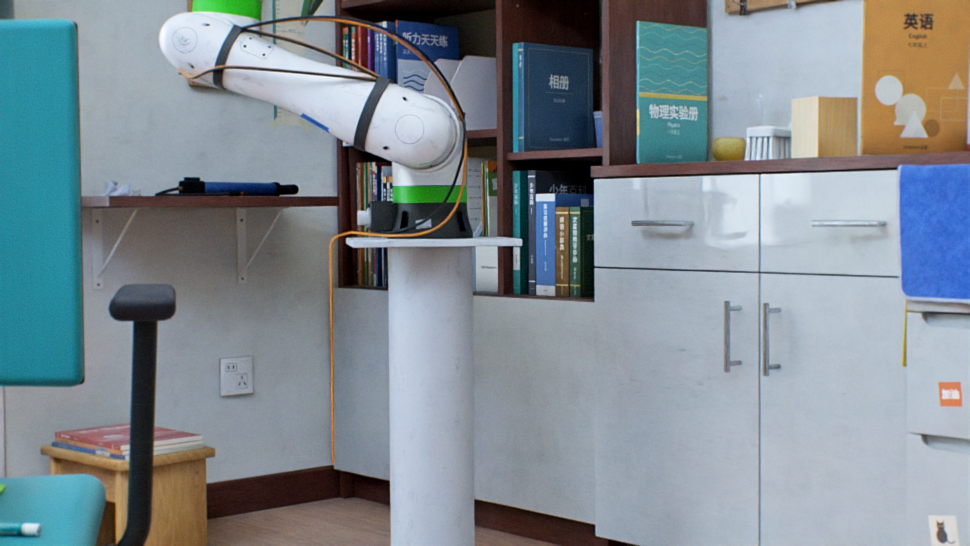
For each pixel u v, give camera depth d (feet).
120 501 9.335
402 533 8.691
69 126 4.823
